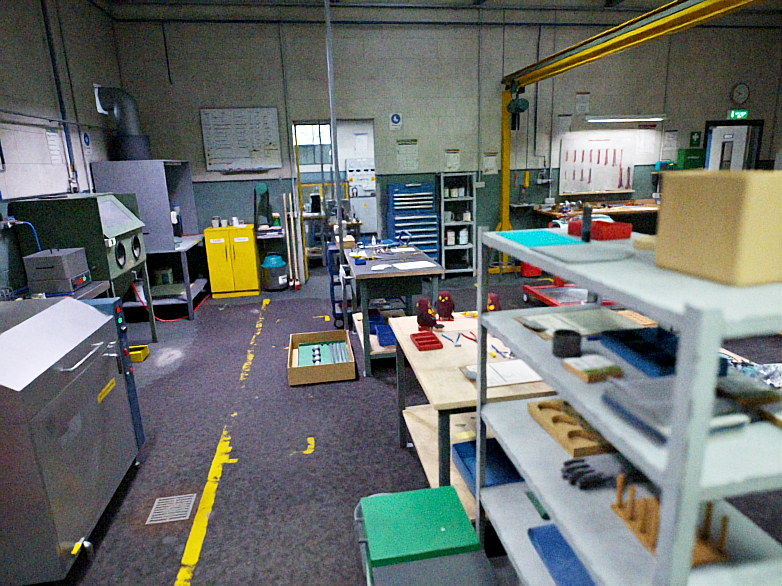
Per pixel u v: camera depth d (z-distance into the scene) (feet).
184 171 21.215
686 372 2.518
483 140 23.602
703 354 2.444
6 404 5.842
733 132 27.473
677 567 2.751
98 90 17.955
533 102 23.579
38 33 14.229
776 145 25.932
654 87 24.408
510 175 24.223
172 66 20.689
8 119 12.479
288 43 21.223
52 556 6.380
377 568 4.911
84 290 11.813
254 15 20.759
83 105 16.832
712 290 2.930
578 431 5.198
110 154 18.857
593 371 3.902
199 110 21.197
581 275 3.461
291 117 21.933
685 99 24.825
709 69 24.669
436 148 23.318
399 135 22.895
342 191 36.211
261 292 22.512
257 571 7.020
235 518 8.096
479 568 4.869
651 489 4.403
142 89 20.701
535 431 5.401
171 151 21.439
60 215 12.469
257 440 10.381
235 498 8.586
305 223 30.733
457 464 7.757
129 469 9.519
